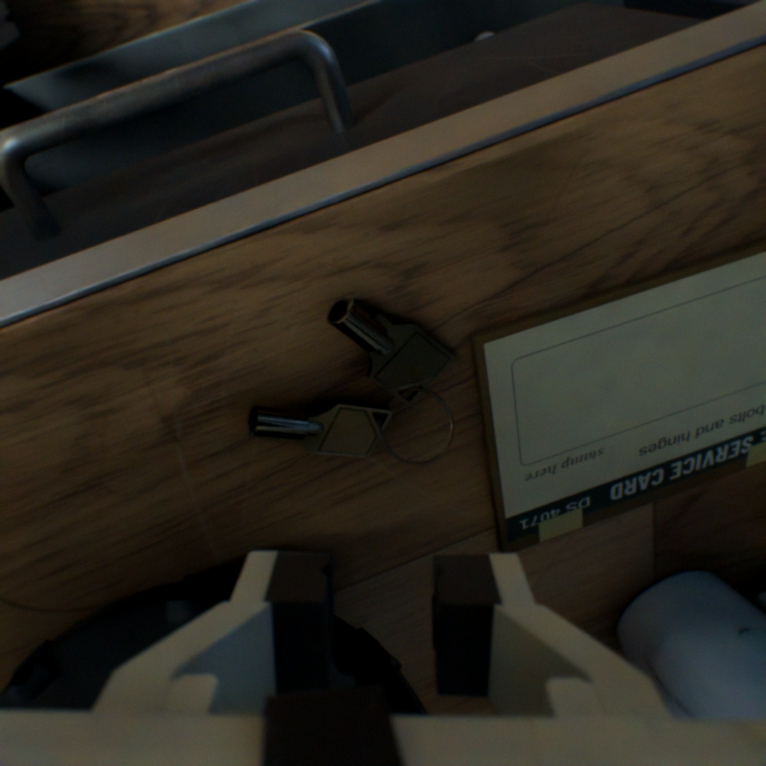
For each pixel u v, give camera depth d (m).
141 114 0.255
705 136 0.200
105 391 0.195
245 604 0.100
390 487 0.249
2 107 0.763
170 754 0.063
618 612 0.346
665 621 0.319
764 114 0.202
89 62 0.790
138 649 0.208
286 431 0.207
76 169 0.569
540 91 0.200
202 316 0.190
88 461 0.207
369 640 0.207
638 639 0.327
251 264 0.185
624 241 0.214
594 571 0.318
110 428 0.202
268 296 0.192
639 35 0.271
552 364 0.231
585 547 0.305
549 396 0.239
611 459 0.268
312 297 0.196
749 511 0.325
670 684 0.302
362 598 0.282
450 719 0.069
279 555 0.114
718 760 0.063
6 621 0.235
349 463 0.237
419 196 0.187
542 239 0.205
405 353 0.209
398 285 0.201
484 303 0.213
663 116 0.193
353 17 0.560
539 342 0.224
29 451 0.199
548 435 0.250
